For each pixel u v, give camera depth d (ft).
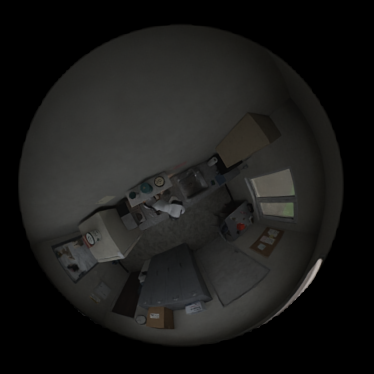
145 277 3.754
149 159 1.918
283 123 1.293
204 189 5.313
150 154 1.740
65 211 0.920
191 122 1.328
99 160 0.936
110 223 2.681
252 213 6.016
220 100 0.910
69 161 0.471
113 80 0.184
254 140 1.748
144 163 1.959
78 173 0.745
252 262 2.794
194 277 2.971
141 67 0.188
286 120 1.055
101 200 2.218
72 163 0.536
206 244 7.610
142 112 0.717
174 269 4.164
